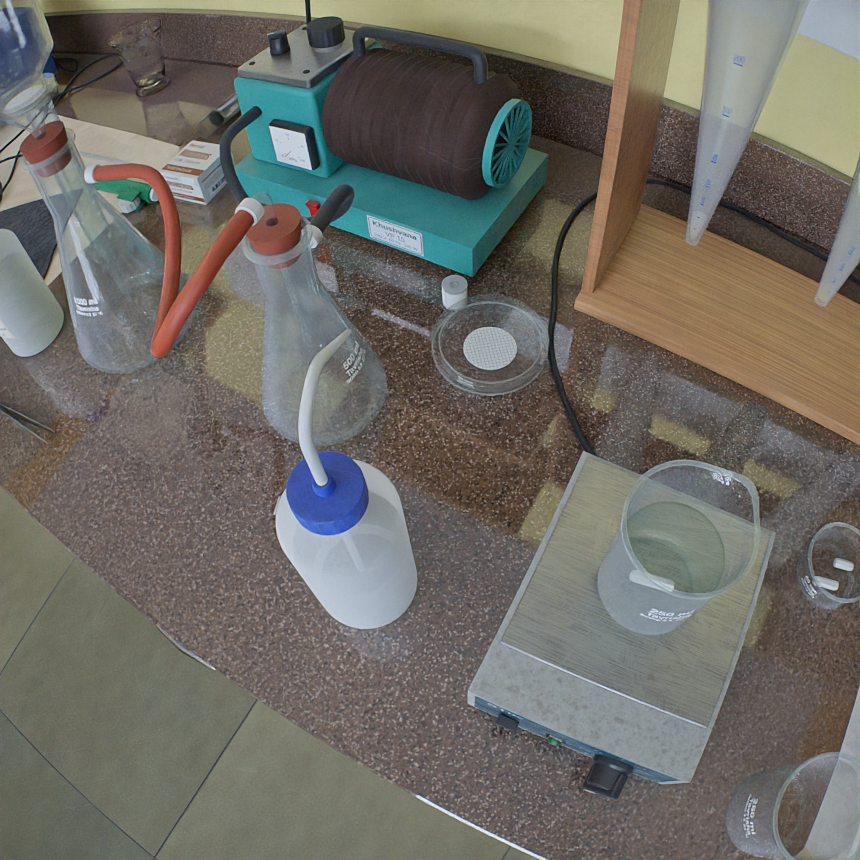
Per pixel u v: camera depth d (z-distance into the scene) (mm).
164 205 440
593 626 394
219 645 468
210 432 561
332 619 478
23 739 1221
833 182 582
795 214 645
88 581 1426
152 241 692
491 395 569
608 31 608
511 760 422
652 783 407
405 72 539
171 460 549
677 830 387
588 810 401
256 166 670
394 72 539
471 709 442
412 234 613
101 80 936
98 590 1415
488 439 548
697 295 602
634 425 550
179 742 1241
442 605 481
